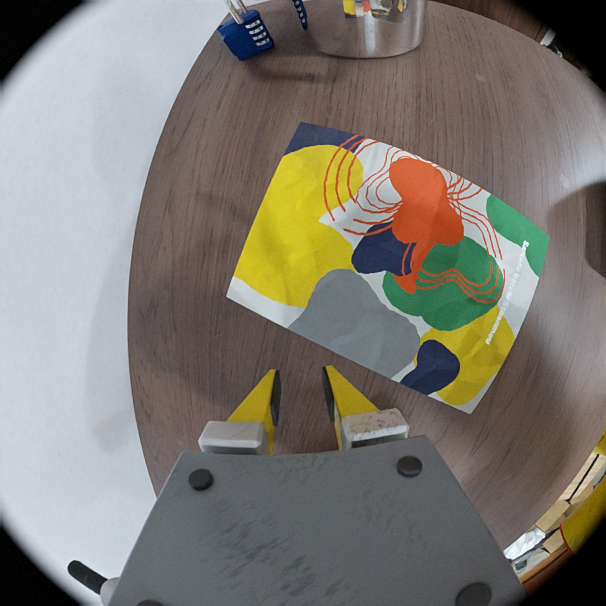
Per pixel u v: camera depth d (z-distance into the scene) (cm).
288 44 12.8
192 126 16.2
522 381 11.4
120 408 21.9
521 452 11.4
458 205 11.7
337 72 12.3
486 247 11.5
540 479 10.4
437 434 13.6
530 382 11.1
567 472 9.0
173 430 20.8
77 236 13.9
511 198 10.4
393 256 13.3
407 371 13.8
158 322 19.2
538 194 9.6
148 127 16.6
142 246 18.9
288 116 13.9
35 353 11.0
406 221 12.8
